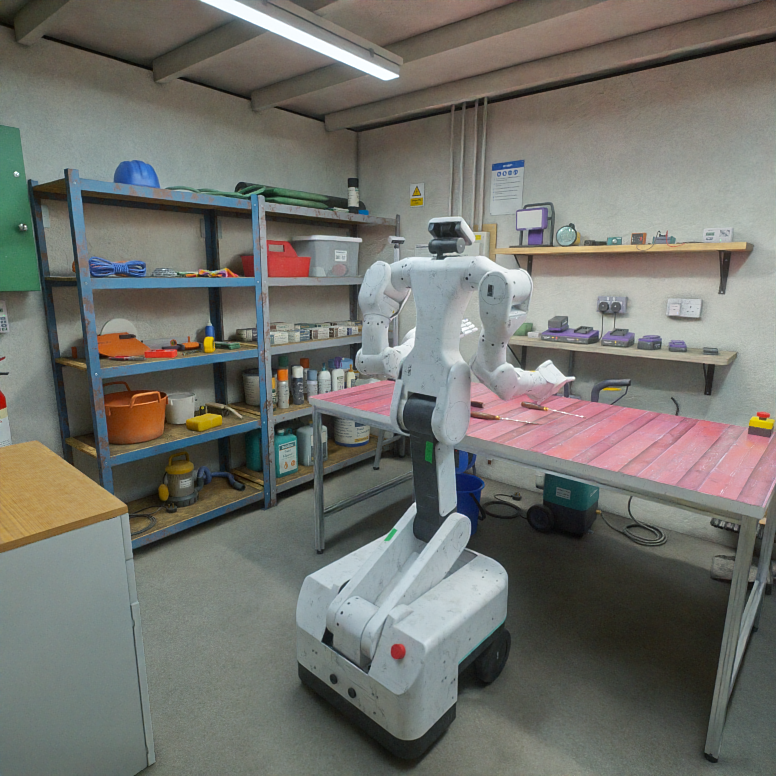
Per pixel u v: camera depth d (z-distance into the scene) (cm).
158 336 291.0
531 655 193.3
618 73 298.3
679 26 224.1
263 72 283.1
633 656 193.3
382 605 157.3
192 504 287.9
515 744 156.9
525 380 171.8
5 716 120.1
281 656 191.8
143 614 214.7
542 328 317.6
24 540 117.5
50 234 244.7
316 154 357.7
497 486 345.8
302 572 245.3
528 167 307.5
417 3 209.3
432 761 151.2
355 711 157.3
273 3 183.0
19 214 221.9
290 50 254.6
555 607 221.2
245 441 336.9
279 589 232.1
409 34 236.5
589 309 298.1
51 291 247.7
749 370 254.6
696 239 259.9
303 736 159.0
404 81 294.7
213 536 278.0
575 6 193.7
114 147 260.4
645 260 275.9
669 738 159.4
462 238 161.0
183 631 204.7
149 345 278.4
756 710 170.0
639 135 268.6
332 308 389.6
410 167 359.3
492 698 173.7
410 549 184.7
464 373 162.9
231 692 175.3
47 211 242.0
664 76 257.8
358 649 153.7
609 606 222.1
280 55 260.6
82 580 128.0
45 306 245.6
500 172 318.5
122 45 250.8
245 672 184.1
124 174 239.4
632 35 235.6
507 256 324.6
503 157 316.2
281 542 272.3
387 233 380.7
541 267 312.0
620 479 155.4
